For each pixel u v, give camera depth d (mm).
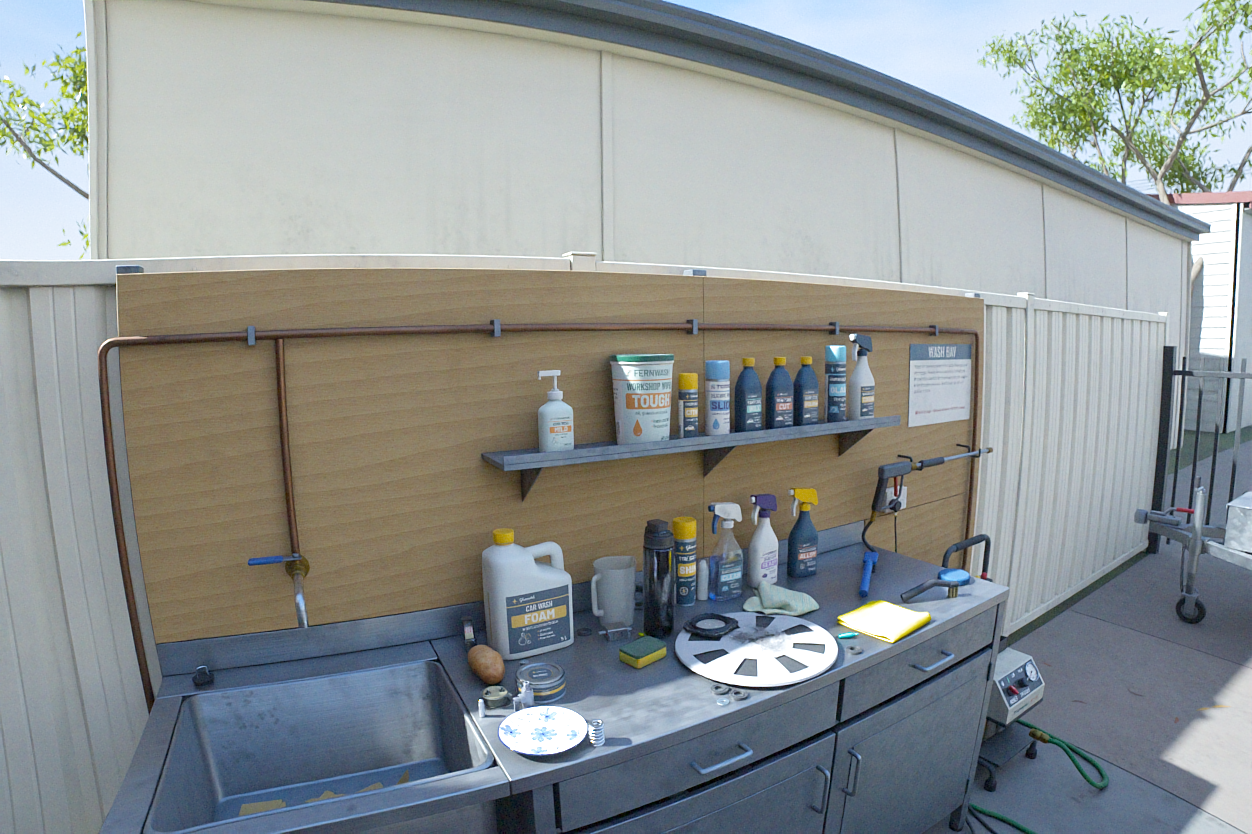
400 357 1435
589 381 1665
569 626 1498
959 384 2432
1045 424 3082
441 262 1552
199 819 1022
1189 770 1926
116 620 1242
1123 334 3562
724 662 1366
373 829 932
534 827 1032
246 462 1286
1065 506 3271
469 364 1514
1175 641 2818
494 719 1177
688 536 1714
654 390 1570
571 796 1058
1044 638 3050
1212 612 3093
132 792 857
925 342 2307
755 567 1840
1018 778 1995
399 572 1468
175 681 1201
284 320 1304
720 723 1193
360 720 1329
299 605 1134
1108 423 3533
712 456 1815
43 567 1183
